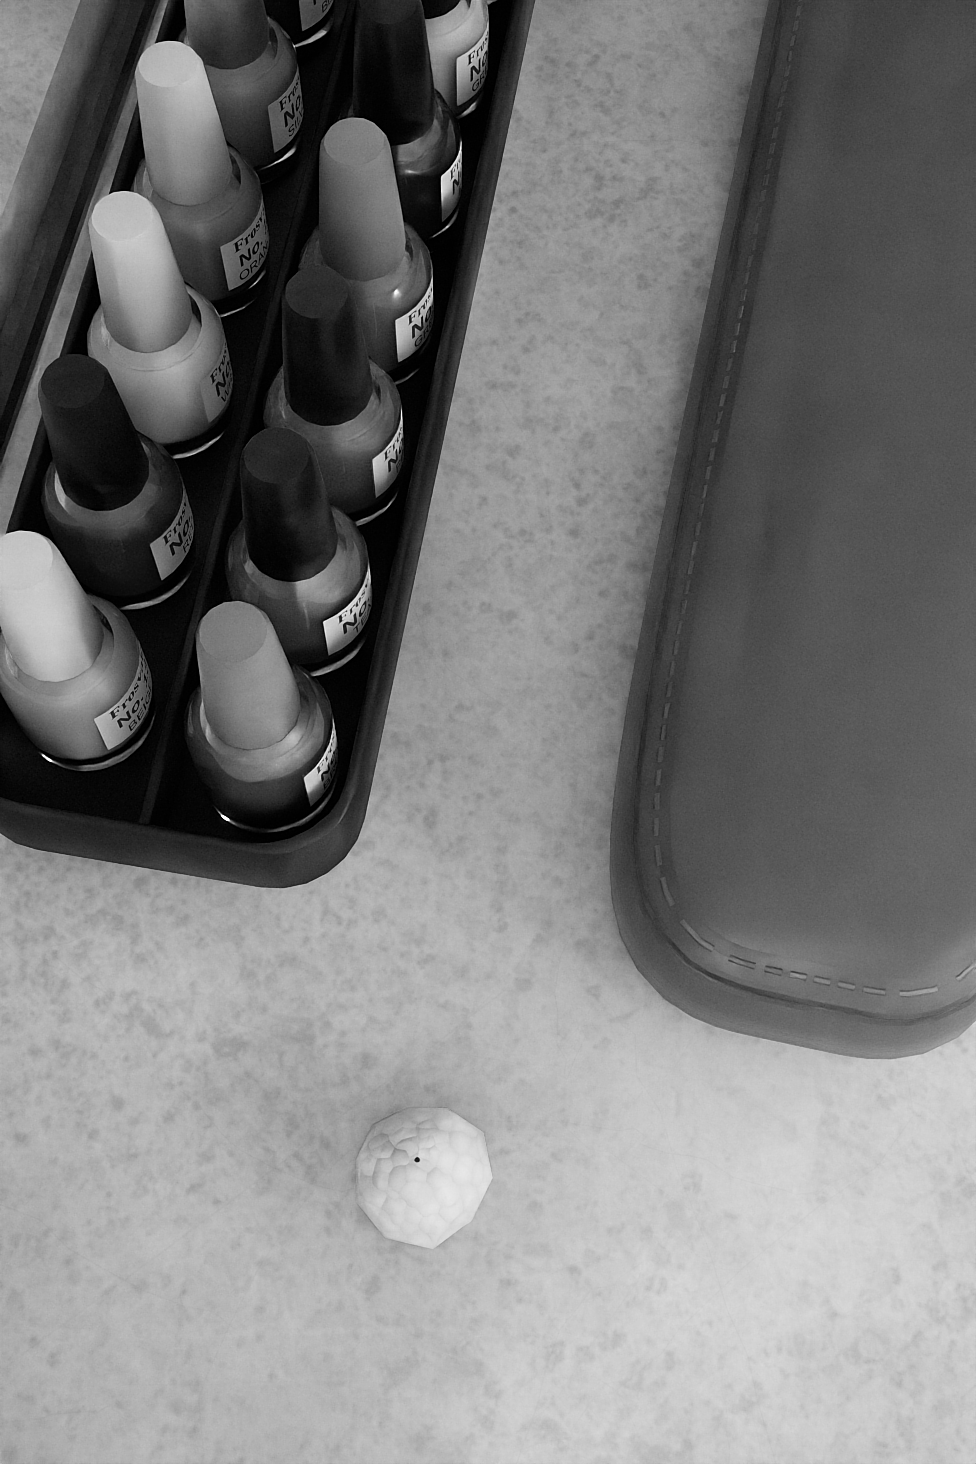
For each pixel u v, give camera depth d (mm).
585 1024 426
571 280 501
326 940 433
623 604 465
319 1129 416
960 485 429
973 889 398
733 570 426
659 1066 422
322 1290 404
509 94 500
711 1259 406
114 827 411
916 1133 417
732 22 534
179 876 438
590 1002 427
